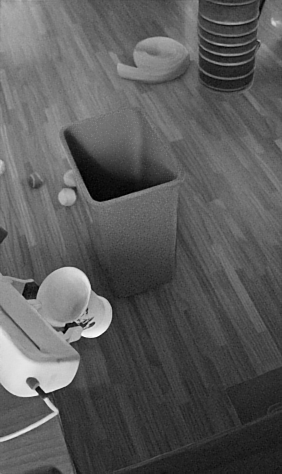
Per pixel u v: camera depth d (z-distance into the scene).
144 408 1.645
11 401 0.891
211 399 1.651
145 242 1.718
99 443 1.578
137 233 1.670
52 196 2.250
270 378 0.961
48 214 2.186
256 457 0.327
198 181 2.261
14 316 0.583
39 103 2.678
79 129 1.764
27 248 2.078
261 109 2.557
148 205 1.594
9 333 0.538
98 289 1.940
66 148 1.668
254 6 2.321
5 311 0.586
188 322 1.834
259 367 1.711
